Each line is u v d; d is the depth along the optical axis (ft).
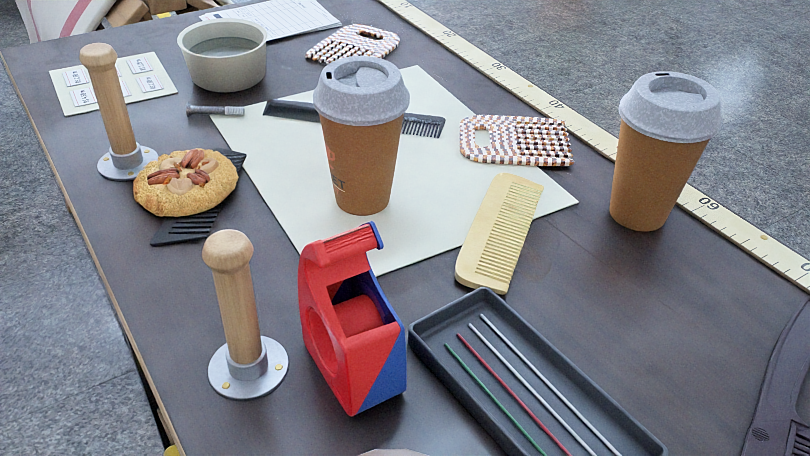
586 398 1.523
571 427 1.469
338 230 1.931
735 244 1.941
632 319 1.719
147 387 3.885
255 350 1.500
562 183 2.139
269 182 2.090
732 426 1.496
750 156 7.328
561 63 8.819
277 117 2.368
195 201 1.938
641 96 1.749
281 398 1.515
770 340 1.682
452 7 10.046
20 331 5.279
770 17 10.010
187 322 1.673
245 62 2.436
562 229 1.973
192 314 1.692
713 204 2.058
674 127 1.713
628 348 1.649
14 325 5.322
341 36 2.830
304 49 2.773
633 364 1.613
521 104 2.494
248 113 2.382
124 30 2.848
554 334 1.675
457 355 1.605
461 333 1.656
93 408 4.782
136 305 1.710
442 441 1.445
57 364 5.055
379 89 1.718
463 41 2.836
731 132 7.676
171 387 1.530
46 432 4.636
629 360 1.622
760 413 1.491
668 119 1.711
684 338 1.678
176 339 1.632
